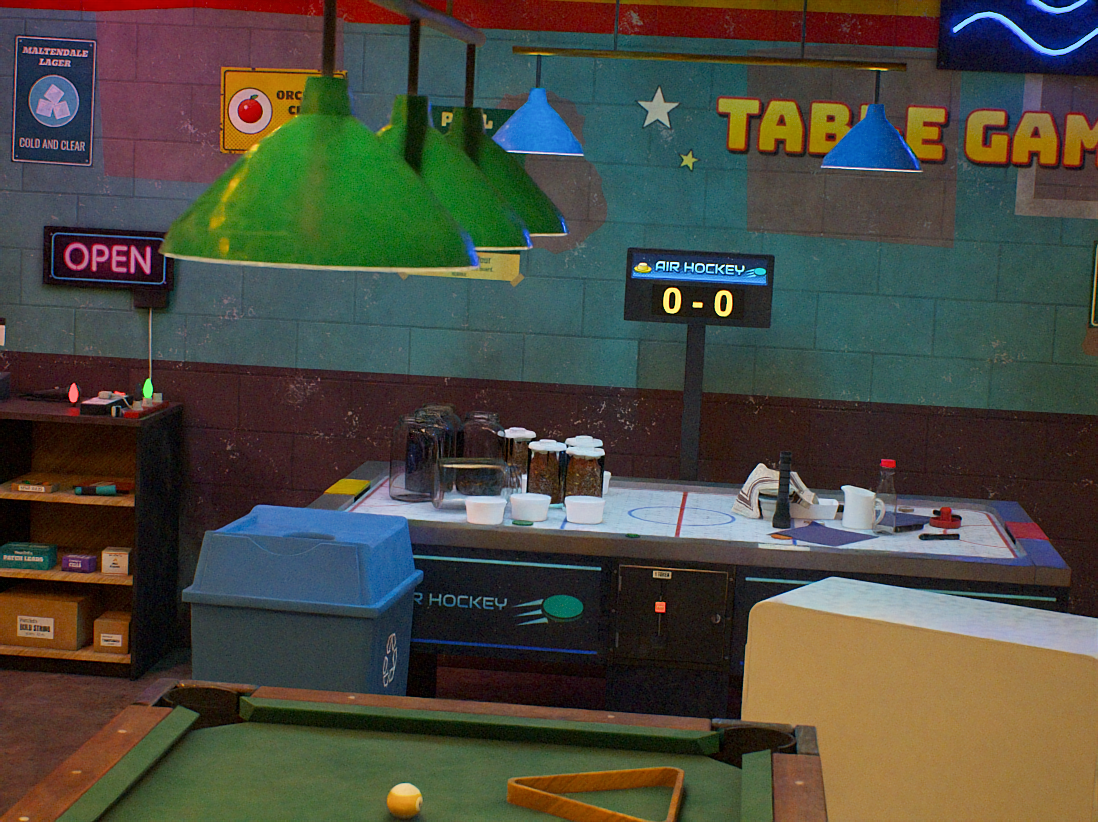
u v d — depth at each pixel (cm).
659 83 719.9
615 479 684.0
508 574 581.2
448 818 340.7
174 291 745.2
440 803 348.3
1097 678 428.0
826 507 637.7
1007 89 708.8
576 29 720.6
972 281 717.4
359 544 523.3
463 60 725.6
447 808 345.8
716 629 576.1
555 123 616.2
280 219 207.1
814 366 726.1
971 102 710.4
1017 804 439.3
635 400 733.6
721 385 730.0
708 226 724.0
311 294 740.5
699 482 686.4
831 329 724.0
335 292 739.6
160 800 342.6
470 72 326.8
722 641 576.3
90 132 741.3
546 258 730.8
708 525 618.2
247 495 751.4
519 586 581.3
